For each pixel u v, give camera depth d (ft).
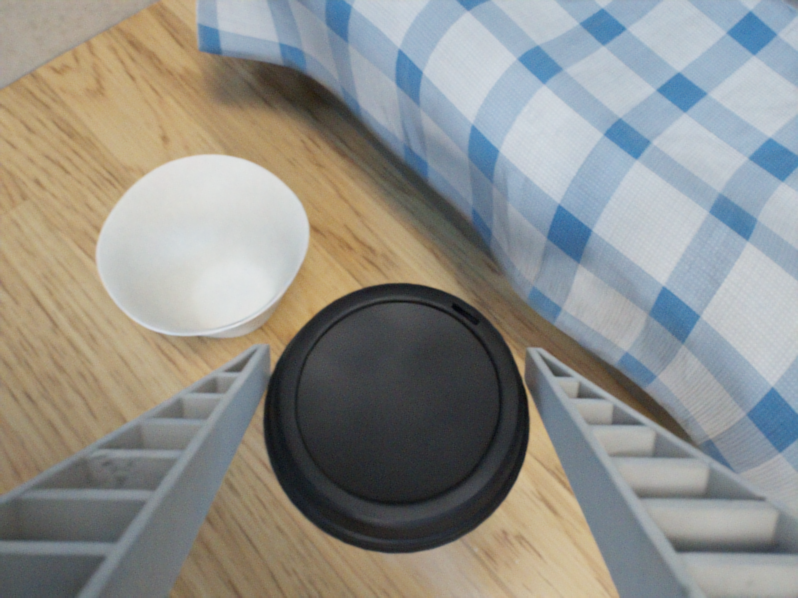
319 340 0.500
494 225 0.700
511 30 0.654
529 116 0.609
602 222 0.578
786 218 0.588
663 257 0.556
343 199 0.970
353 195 0.973
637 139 0.603
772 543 0.303
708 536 0.302
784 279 0.529
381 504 0.446
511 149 0.614
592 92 0.633
